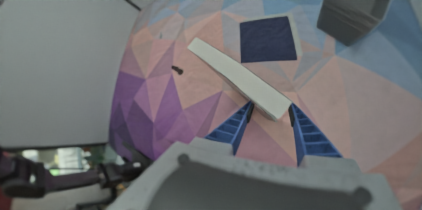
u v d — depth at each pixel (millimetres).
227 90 339
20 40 195
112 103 701
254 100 107
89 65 538
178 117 406
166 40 502
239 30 343
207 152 52
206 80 374
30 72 265
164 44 504
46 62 326
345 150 181
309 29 246
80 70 495
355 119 178
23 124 248
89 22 473
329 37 219
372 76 161
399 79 119
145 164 427
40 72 308
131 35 724
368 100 164
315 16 237
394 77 127
